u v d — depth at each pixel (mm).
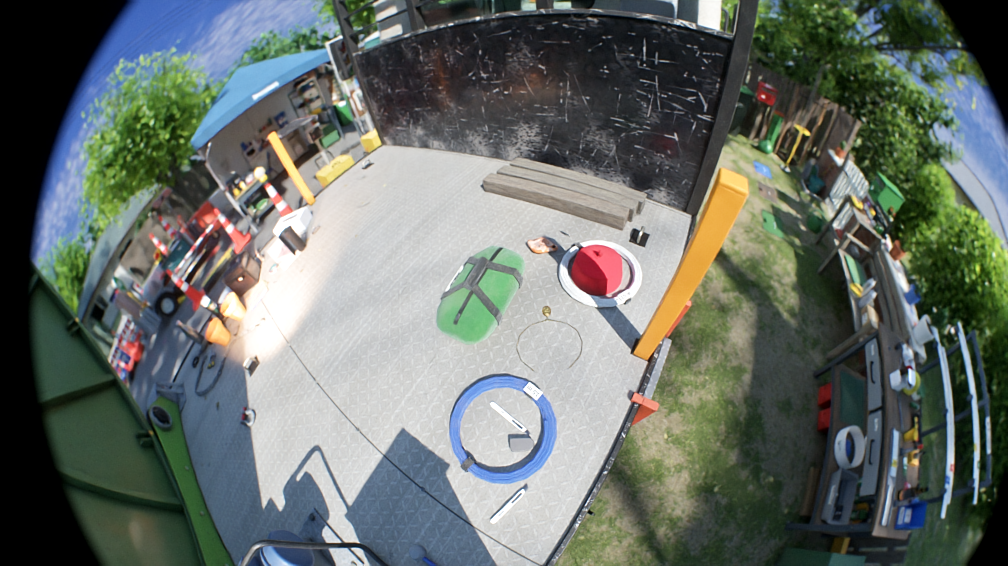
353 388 841
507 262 959
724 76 646
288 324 1015
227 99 1953
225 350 957
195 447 637
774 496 1167
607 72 877
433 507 635
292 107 4454
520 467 695
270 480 631
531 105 1173
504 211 1266
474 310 861
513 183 1265
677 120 893
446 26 931
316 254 1256
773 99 2870
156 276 2222
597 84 942
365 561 523
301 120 2354
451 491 662
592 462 688
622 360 843
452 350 903
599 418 754
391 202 1418
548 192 1205
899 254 1150
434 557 551
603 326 912
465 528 603
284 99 4128
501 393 816
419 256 1153
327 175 3022
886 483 445
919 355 744
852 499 724
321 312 1034
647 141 1042
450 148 1673
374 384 848
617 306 949
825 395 1375
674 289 554
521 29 853
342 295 1075
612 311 940
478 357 884
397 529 592
